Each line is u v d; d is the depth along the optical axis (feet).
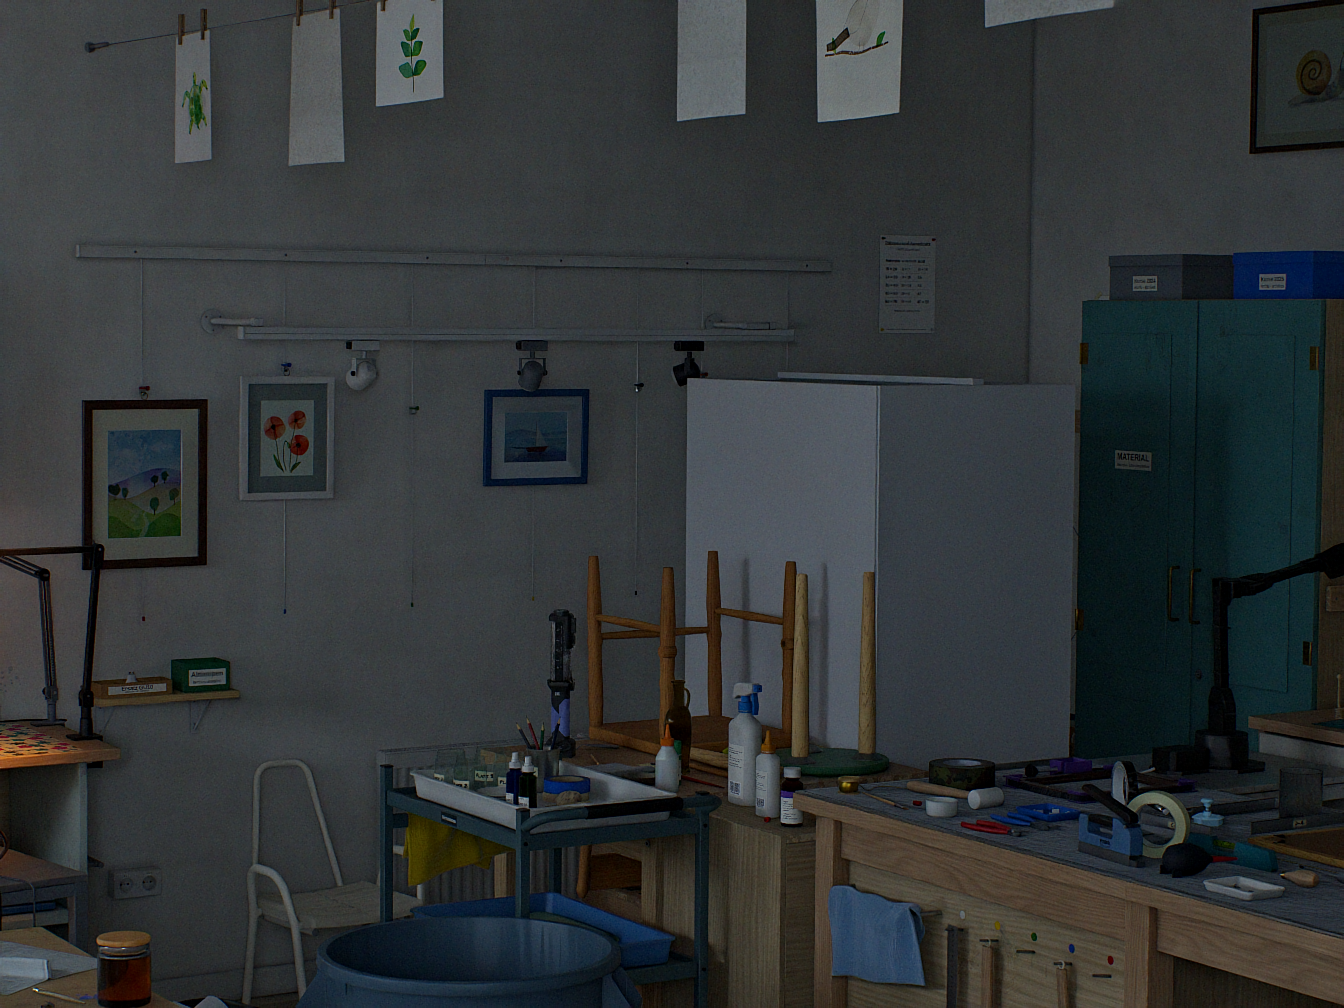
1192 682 24.353
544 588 25.883
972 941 16.911
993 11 12.937
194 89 21.360
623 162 26.048
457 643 25.441
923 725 22.067
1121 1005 15.744
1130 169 27.287
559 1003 15.777
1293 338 23.157
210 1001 17.270
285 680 24.568
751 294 26.884
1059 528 22.669
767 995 18.463
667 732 19.924
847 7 13.947
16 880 19.684
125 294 23.581
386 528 24.994
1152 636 24.765
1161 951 15.344
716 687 23.070
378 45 18.535
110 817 23.795
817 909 18.103
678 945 19.420
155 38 23.583
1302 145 25.171
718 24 14.922
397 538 25.057
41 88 23.093
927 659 22.048
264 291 24.240
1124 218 27.383
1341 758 21.842
